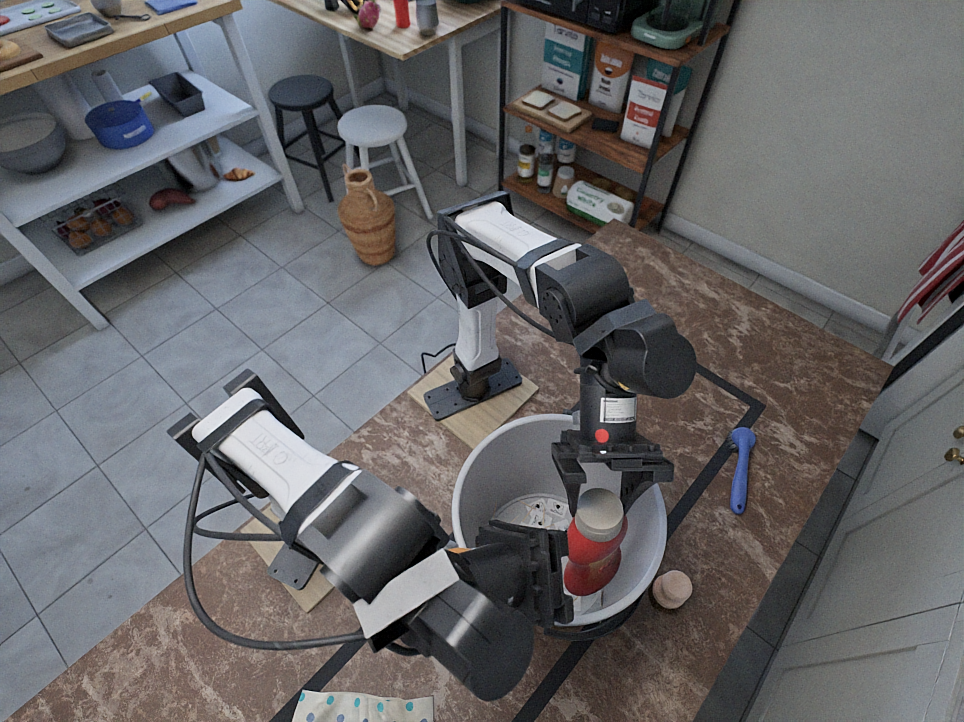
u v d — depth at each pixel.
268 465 0.406
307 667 0.761
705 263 2.303
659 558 0.616
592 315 0.481
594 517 0.550
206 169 2.193
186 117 2.034
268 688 0.746
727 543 0.868
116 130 1.846
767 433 0.989
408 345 2.030
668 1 1.487
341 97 2.983
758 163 1.979
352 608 0.808
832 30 1.580
